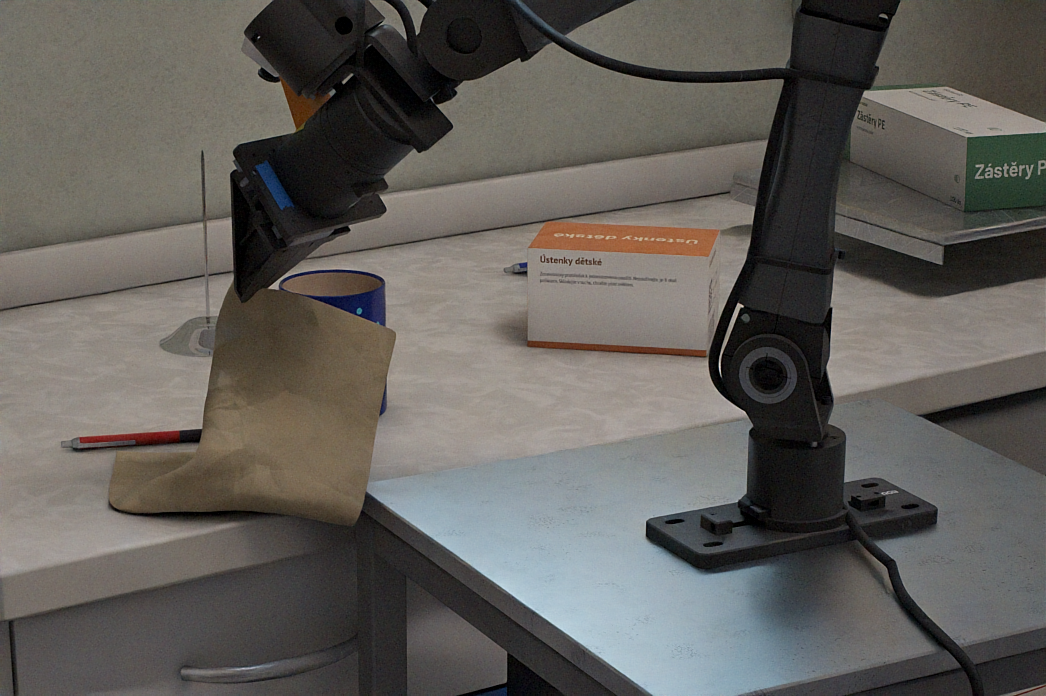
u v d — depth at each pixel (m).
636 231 2.127
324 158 1.653
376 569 1.757
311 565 1.807
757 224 1.558
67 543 1.706
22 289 2.271
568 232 2.129
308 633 1.822
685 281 2.055
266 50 1.637
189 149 2.330
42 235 2.283
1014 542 1.616
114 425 1.945
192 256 2.345
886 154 2.388
